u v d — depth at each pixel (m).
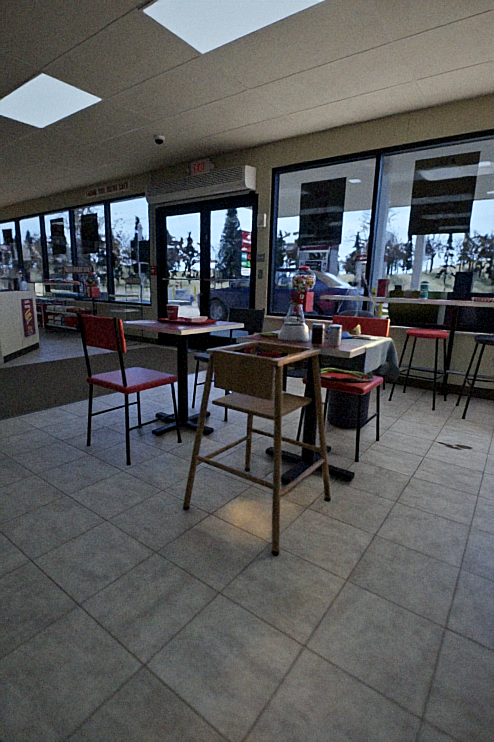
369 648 1.069
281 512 1.715
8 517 1.620
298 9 2.275
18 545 1.450
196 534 1.548
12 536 1.500
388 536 1.564
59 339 6.605
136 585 1.276
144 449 2.328
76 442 2.401
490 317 3.614
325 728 0.867
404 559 1.431
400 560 1.425
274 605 1.210
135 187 5.983
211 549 1.462
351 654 1.050
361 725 0.874
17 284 5.076
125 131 4.236
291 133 4.186
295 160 4.330
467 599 1.247
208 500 1.796
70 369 4.351
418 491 1.920
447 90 3.161
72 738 0.832
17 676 0.963
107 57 2.825
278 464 1.411
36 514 1.648
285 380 1.770
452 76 2.947
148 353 5.459
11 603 1.185
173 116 3.823
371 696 0.939
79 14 2.361
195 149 4.767
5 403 3.094
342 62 2.818
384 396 3.612
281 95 3.347
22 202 8.185
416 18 2.319
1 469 2.030
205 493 1.856
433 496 1.876
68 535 1.518
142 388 2.127
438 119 3.440
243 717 0.887
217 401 1.608
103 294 8.006
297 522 1.645
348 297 3.826
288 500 1.813
